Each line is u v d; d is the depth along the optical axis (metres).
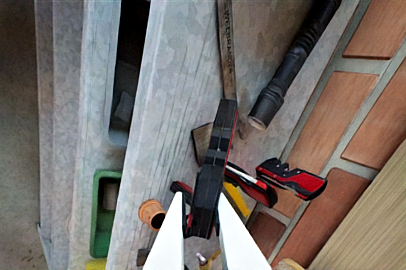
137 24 0.412
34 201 1.059
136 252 0.398
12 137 0.890
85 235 0.610
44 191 0.963
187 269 0.429
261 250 0.499
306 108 0.408
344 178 0.368
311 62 0.345
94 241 0.603
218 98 0.307
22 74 0.807
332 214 0.385
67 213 0.803
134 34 0.418
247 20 0.270
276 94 0.313
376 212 0.318
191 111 0.299
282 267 0.397
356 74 0.348
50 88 0.786
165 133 0.300
